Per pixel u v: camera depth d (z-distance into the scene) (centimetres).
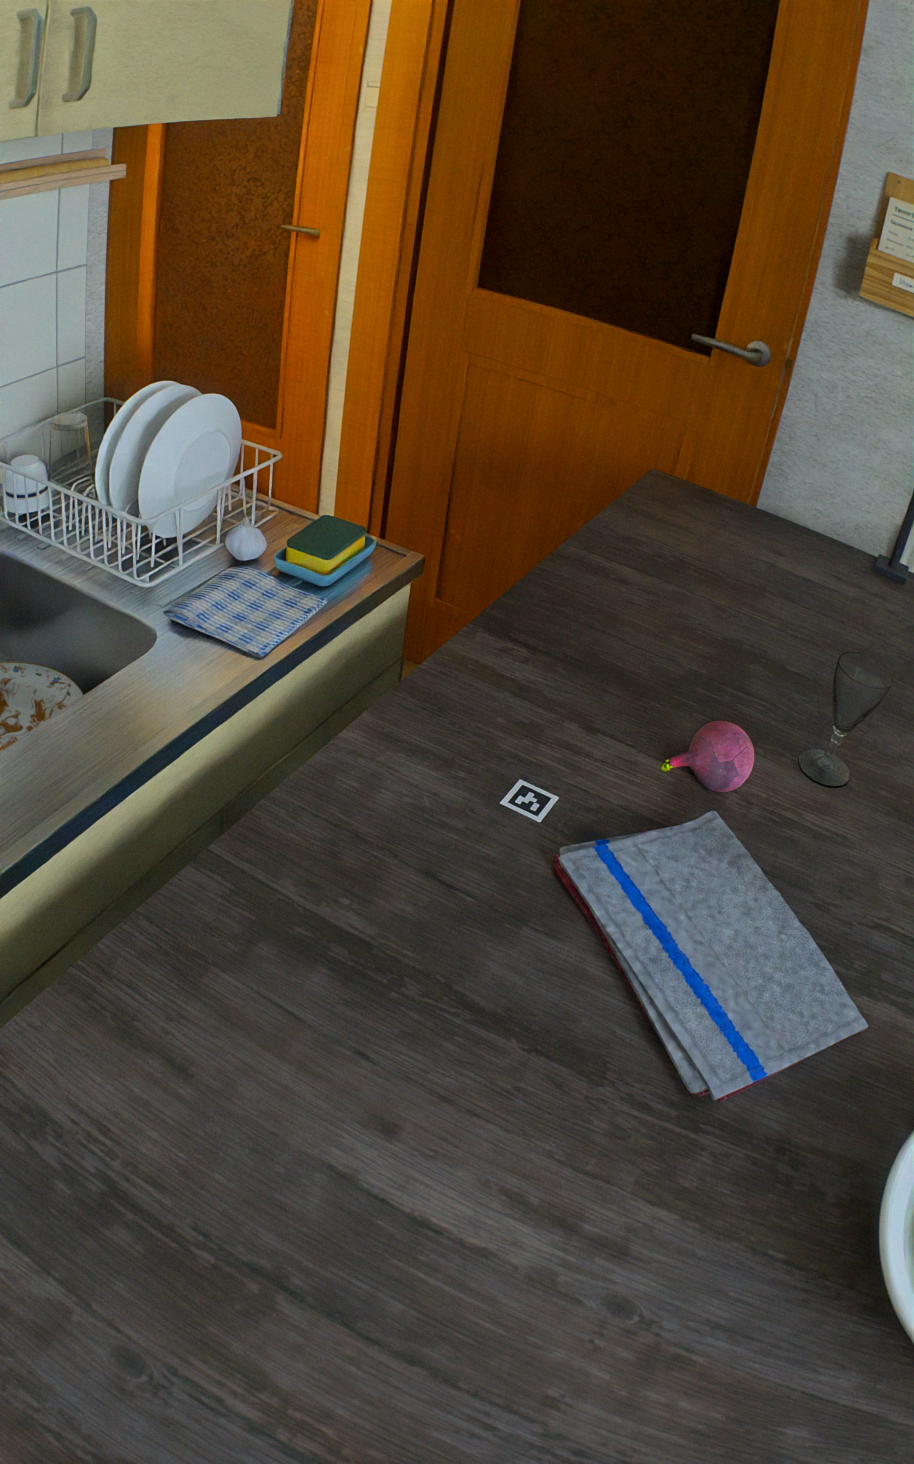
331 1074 69.5
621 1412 49.0
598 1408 49.2
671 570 142.2
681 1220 61.8
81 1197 57.2
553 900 87.1
